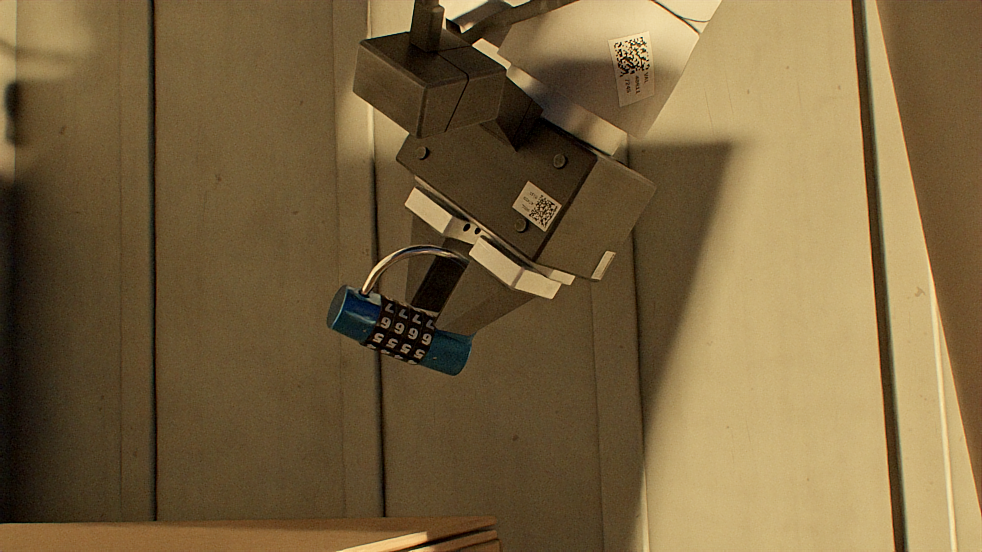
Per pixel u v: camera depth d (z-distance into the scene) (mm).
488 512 674
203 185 757
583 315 668
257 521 472
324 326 719
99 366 768
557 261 521
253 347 733
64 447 770
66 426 771
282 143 741
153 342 754
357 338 563
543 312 675
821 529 615
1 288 786
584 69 506
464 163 536
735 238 645
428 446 689
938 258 343
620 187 524
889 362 613
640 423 648
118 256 772
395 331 561
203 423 739
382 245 712
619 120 517
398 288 706
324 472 709
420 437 692
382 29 727
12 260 797
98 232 779
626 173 522
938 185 337
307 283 726
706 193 652
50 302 785
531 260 510
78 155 790
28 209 799
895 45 352
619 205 531
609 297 660
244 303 738
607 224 532
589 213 518
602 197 518
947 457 597
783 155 641
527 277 529
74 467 766
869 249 622
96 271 776
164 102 773
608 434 652
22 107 809
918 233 611
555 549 659
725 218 648
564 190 506
